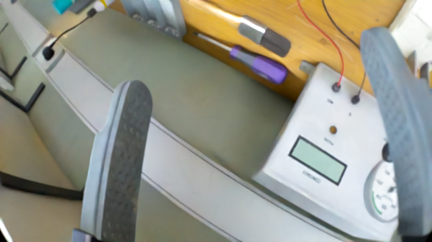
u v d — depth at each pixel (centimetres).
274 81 36.4
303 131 25.4
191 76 48.2
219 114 44.5
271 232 31.4
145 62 50.4
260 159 40.5
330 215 23.3
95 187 7.1
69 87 44.2
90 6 62.4
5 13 77.1
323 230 30.7
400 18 14.4
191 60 50.0
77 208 30.8
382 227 19.2
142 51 51.8
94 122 40.4
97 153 8.0
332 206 21.5
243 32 33.7
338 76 28.3
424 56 14.6
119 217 7.3
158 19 44.4
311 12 24.2
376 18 18.2
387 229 18.9
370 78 7.0
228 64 47.8
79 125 44.5
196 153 37.8
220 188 34.9
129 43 53.3
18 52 57.9
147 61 50.5
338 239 29.6
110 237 6.5
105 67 50.6
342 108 26.3
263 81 44.9
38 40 53.0
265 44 33.2
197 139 42.6
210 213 33.3
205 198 34.3
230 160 40.7
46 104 47.3
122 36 54.5
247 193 34.4
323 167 23.3
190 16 40.8
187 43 50.8
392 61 5.2
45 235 16.7
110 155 7.7
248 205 33.6
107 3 46.2
